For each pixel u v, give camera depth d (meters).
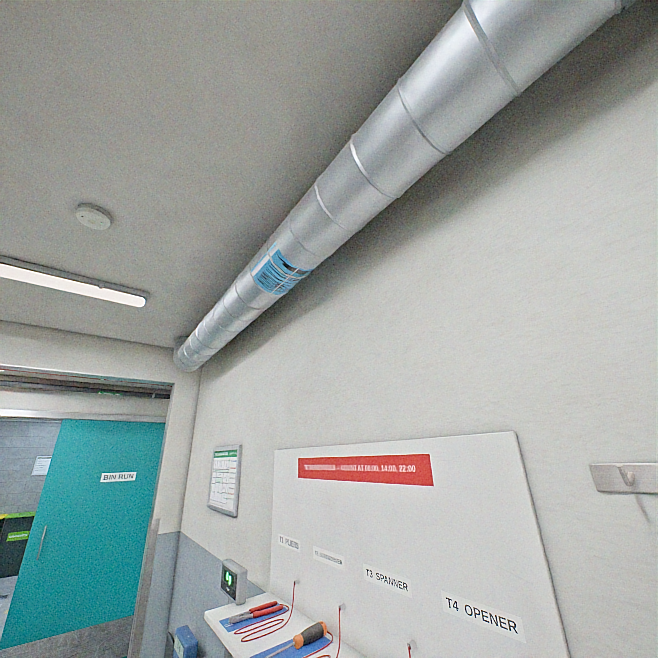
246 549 1.341
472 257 0.737
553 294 0.578
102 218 1.137
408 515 0.714
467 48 0.531
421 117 0.623
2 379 2.787
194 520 1.993
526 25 0.481
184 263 1.478
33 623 2.396
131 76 0.747
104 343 2.292
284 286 1.190
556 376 0.547
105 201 1.107
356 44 0.706
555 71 0.664
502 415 0.607
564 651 0.449
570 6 0.455
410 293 0.876
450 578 0.606
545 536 0.509
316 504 0.995
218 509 1.652
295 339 1.383
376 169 0.730
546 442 0.537
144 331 2.230
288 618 0.913
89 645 2.541
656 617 0.394
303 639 0.774
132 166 0.980
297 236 0.967
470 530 0.595
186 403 2.510
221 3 0.631
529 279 0.620
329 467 0.981
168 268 1.511
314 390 1.171
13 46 0.678
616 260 0.511
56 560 2.591
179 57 0.716
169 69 0.738
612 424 0.472
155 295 1.752
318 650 0.750
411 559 0.683
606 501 0.459
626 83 0.550
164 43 0.690
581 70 0.619
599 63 0.594
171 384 2.549
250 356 1.792
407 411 0.797
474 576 0.571
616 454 0.461
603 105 0.573
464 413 0.671
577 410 0.512
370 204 0.814
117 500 2.975
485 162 0.763
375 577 0.749
